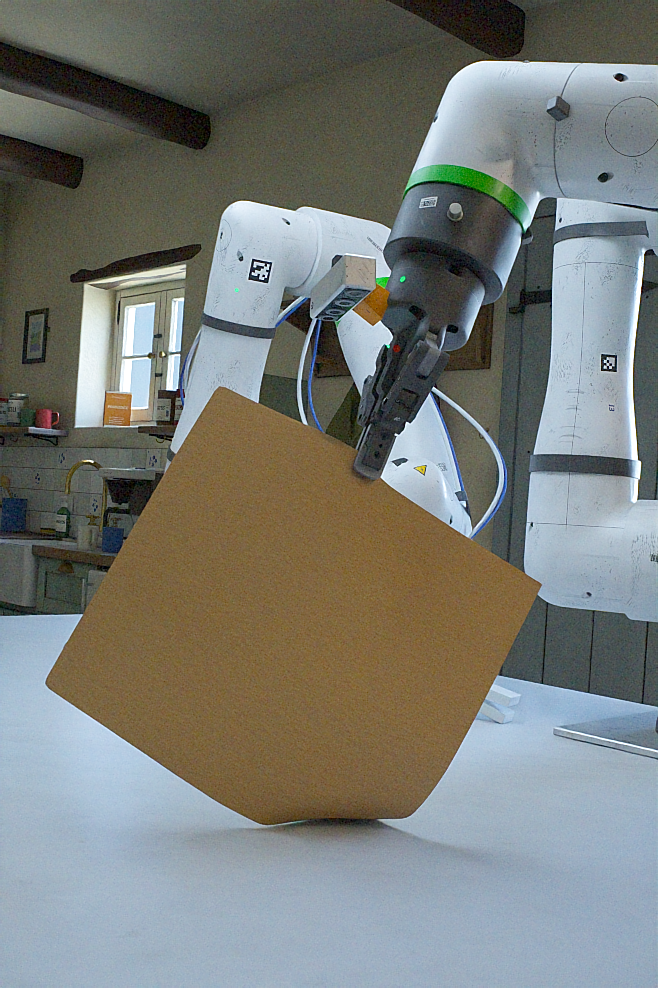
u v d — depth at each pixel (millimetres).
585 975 569
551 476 1250
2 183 5779
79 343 5239
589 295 1250
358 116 3948
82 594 3971
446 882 702
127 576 835
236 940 589
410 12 3503
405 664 803
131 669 819
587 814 884
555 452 1250
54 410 5372
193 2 3526
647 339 3025
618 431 1241
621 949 607
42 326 5491
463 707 803
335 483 829
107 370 5344
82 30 3795
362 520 827
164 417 4448
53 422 5373
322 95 4092
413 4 3146
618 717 1277
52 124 4827
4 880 654
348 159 3974
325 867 717
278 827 799
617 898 690
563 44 3320
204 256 4563
